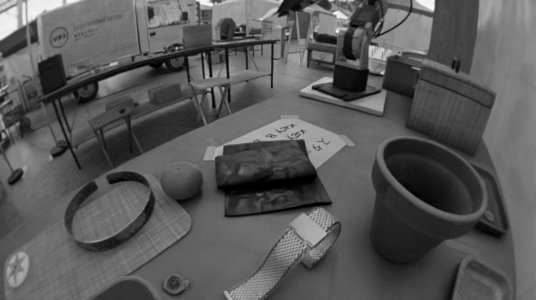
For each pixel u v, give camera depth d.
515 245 0.237
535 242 0.161
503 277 0.100
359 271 0.170
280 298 0.154
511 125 0.421
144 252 0.180
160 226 0.210
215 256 0.188
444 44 0.856
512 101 0.437
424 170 0.186
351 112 0.485
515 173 0.357
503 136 0.485
